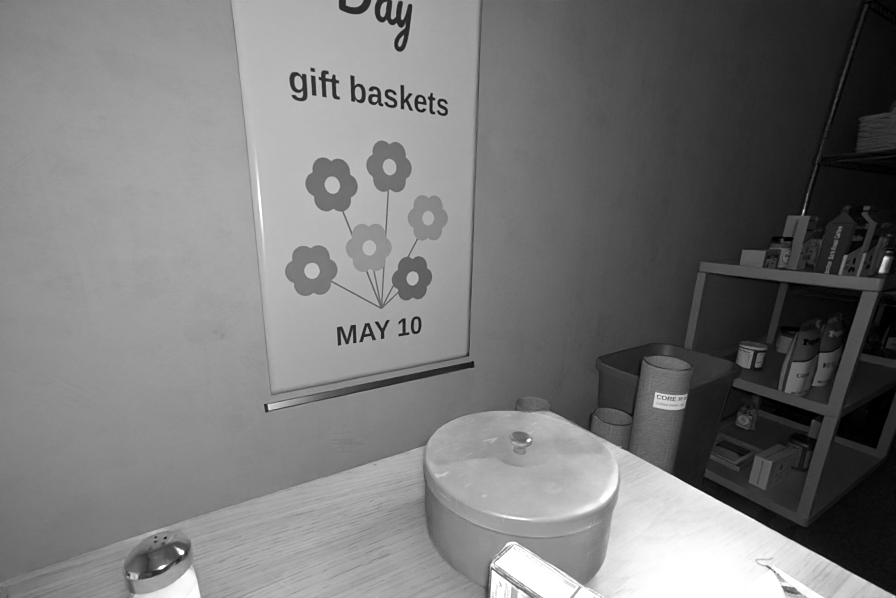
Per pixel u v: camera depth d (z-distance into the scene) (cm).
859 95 191.3
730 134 146.7
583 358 133.0
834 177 200.7
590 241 121.6
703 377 136.4
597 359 129.2
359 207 79.6
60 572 33.5
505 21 90.4
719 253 162.7
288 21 66.4
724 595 32.3
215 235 71.2
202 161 67.8
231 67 66.9
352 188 78.0
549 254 114.1
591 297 127.9
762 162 162.9
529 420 43.2
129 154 62.9
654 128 124.7
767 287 193.0
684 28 120.9
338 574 33.3
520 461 35.9
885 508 158.3
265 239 72.2
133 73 61.1
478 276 103.1
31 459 65.7
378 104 76.8
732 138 147.9
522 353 117.7
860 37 177.2
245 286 75.7
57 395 65.3
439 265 92.1
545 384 126.2
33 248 60.0
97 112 60.1
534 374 122.5
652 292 144.7
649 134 124.2
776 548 37.0
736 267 133.8
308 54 68.9
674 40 120.0
